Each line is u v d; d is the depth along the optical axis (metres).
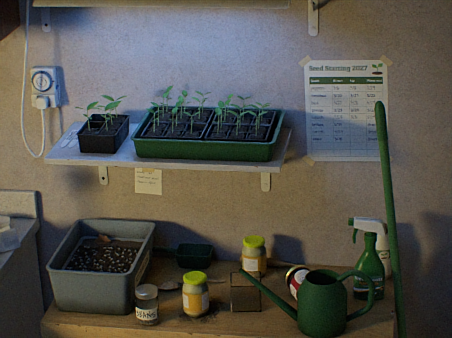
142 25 2.767
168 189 2.940
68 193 2.996
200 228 2.971
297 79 2.757
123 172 2.942
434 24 2.641
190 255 3.002
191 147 2.602
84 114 2.688
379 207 2.859
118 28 2.781
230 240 2.971
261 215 2.925
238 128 2.660
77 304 2.725
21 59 2.859
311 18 2.684
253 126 2.676
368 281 2.569
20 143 2.959
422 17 2.639
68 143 2.751
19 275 2.913
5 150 2.976
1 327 2.784
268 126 2.670
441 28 2.642
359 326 2.641
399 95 2.728
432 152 2.774
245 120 2.713
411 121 2.750
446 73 2.685
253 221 2.936
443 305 2.943
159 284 2.843
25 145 2.959
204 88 2.808
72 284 2.698
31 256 3.008
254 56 2.751
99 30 2.791
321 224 2.907
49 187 2.999
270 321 2.678
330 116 2.781
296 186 2.875
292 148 2.834
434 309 2.953
